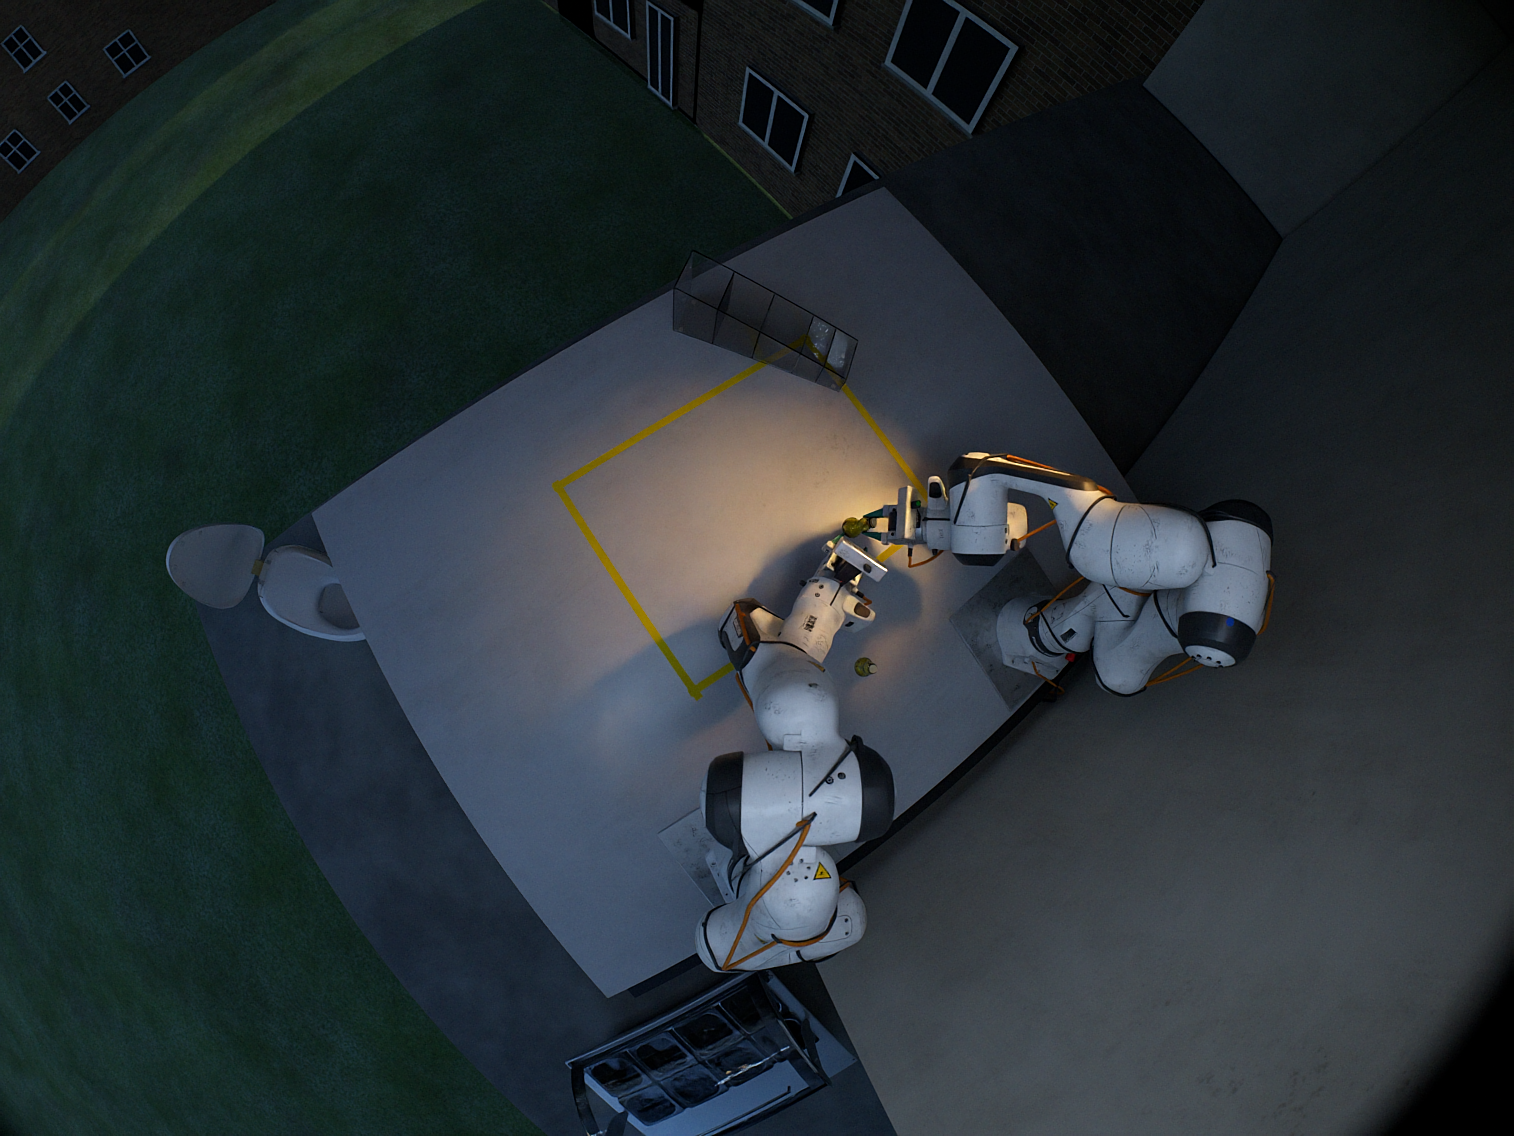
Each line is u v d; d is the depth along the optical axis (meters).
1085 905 0.518
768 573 1.130
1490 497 0.303
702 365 1.256
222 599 1.293
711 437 1.208
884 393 1.255
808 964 1.451
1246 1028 0.197
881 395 1.253
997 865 0.731
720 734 1.034
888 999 0.588
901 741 1.036
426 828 1.547
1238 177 2.709
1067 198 2.460
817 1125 1.207
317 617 1.469
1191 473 1.447
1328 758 0.369
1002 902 0.641
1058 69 3.728
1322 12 1.386
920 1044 0.468
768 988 1.222
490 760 0.998
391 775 1.593
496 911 1.475
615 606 1.100
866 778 0.507
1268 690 0.557
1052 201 2.440
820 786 0.505
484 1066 1.259
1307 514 0.763
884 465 1.205
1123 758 0.731
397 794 1.575
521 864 0.937
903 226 1.407
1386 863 0.199
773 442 1.210
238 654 1.666
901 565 1.142
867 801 0.490
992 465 0.762
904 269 1.363
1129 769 0.695
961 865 0.797
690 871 0.941
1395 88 1.224
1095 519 0.592
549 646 1.071
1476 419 0.387
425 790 1.587
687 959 0.890
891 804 0.493
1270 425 1.177
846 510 1.173
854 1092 1.261
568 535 1.137
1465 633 0.262
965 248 2.289
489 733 1.014
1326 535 0.665
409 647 1.054
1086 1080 0.275
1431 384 0.555
